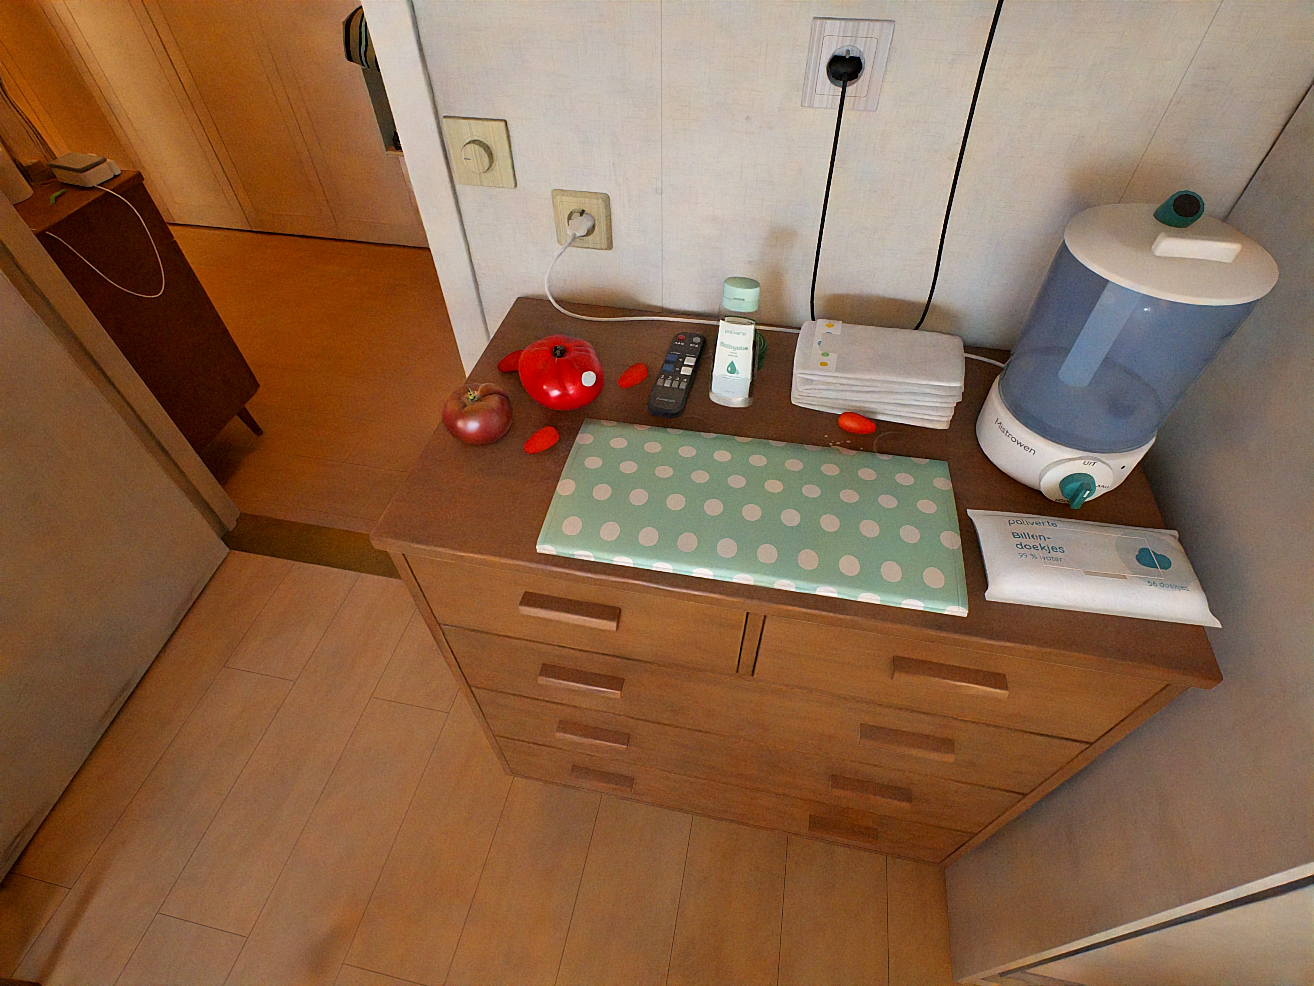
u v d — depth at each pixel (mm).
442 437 790
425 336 2451
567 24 729
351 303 2602
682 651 756
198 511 1738
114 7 2374
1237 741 607
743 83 737
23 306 1209
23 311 1210
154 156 2798
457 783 1392
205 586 1725
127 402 1491
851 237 841
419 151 859
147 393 1544
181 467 1652
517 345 910
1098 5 627
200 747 1446
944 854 1092
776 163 793
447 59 781
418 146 854
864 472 728
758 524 678
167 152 2772
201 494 1726
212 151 2726
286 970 1179
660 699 865
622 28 721
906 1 655
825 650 692
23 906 1246
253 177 2778
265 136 2630
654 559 655
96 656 1422
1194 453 727
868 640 662
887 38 673
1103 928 761
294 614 1667
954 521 679
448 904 1246
